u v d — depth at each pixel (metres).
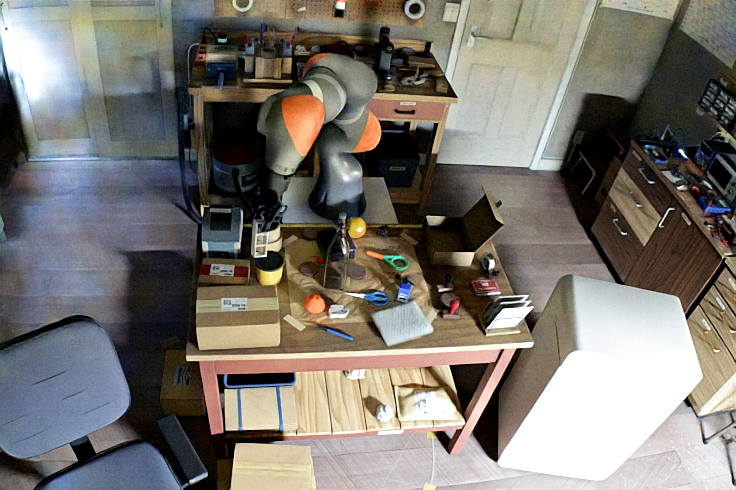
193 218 3.203
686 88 3.422
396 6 3.178
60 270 2.872
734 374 2.388
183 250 3.113
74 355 1.448
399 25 3.293
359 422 2.159
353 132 1.981
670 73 3.566
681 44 3.427
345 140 2.060
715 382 2.509
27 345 1.349
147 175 3.564
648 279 3.052
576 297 1.978
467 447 2.454
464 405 2.618
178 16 3.036
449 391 2.312
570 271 3.423
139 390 2.432
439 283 1.962
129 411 2.347
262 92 2.801
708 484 2.415
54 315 2.652
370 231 2.115
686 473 2.453
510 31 3.423
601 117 3.981
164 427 1.632
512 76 3.651
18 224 3.077
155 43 3.150
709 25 3.147
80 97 3.333
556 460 2.295
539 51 3.539
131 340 2.622
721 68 3.090
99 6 2.922
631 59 3.654
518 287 3.256
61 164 3.541
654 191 2.985
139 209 3.314
